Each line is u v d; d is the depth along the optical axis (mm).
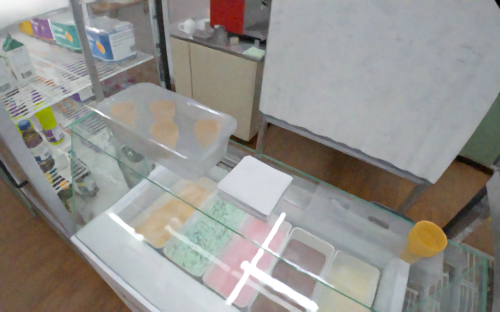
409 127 1161
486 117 2216
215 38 2025
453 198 2234
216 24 2174
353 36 1074
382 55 1053
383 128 1228
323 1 1055
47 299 1403
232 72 2109
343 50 1126
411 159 1234
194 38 2127
